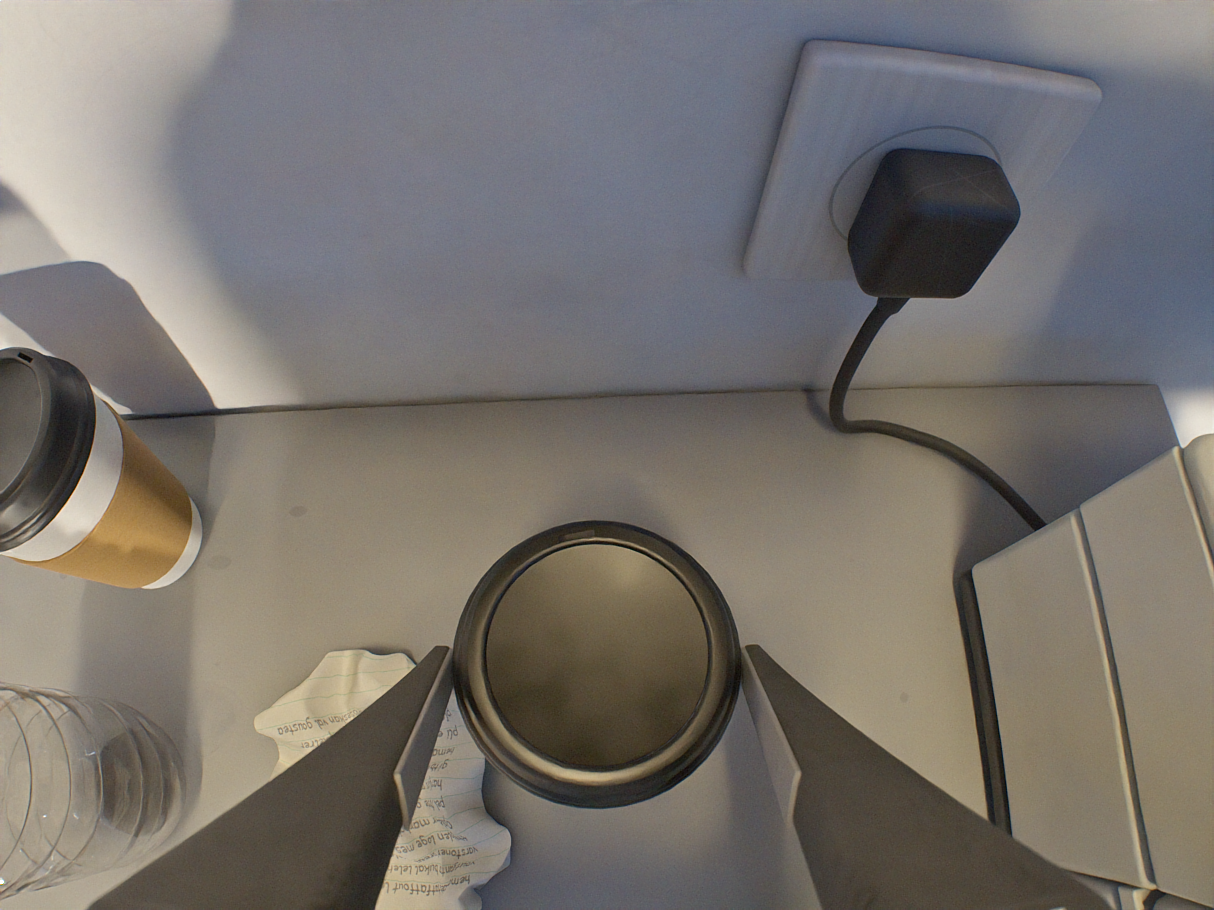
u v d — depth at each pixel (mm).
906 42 139
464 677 138
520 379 278
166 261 193
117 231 177
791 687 136
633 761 132
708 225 199
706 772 226
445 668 147
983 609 229
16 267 183
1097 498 168
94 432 174
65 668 231
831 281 226
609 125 163
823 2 130
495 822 210
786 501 269
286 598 248
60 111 135
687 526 264
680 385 289
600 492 269
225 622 243
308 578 252
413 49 138
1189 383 306
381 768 108
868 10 132
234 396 275
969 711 234
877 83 140
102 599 244
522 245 203
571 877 210
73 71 126
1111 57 136
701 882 210
